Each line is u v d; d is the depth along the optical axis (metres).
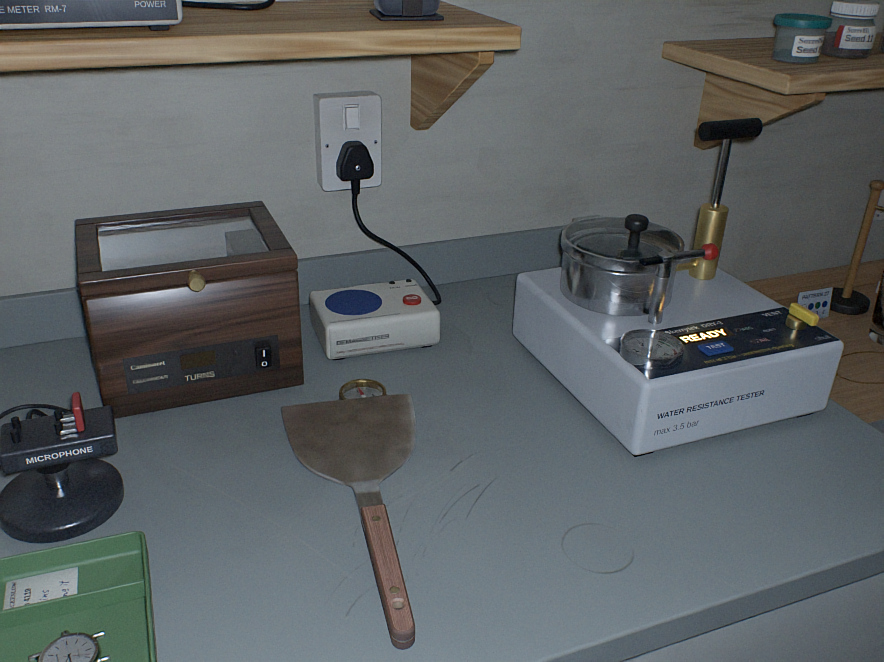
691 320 0.851
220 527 0.690
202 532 0.684
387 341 0.939
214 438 0.800
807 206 1.365
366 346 0.933
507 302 1.082
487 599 0.628
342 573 0.648
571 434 0.822
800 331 0.835
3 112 0.864
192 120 0.939
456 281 1.131
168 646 0.582
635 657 0.644
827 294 1.297
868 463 0.793
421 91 0.983
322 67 0.967
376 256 1.067
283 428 0.818
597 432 0.827
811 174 1.336
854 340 1.271
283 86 0.960
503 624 0.607
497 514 0.714
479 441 0.808
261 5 0.841
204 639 0.588
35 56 0.651
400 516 0.708
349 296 0.969
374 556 0.641
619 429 0.791
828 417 0.862
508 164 1.118
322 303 0.955
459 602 0.625
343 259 1.051
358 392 0.871
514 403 0.869
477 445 0.802
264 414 0.839
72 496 0.685
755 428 0.840
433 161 1.074
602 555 0.673
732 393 0.788
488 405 0.865
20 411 0.832
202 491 0.730
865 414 1.089
